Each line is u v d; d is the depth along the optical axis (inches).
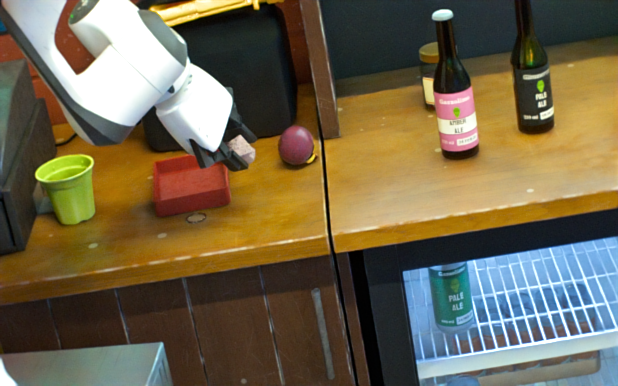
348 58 104.81
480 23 103.97
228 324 87.11
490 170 87.78
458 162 89.53
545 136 90.89
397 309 87.33
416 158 91.04
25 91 96.19
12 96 92.35
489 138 91.98
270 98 96.37
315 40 93.06
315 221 85.44
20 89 94.82
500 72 101.69
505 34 104.37
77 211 90.05
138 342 87.49
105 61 73.71
